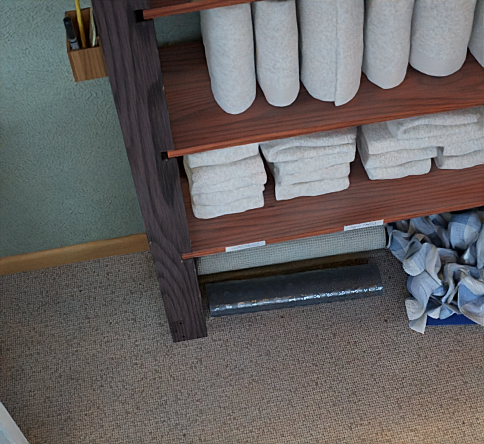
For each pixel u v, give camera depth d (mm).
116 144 2016
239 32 1498
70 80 1831
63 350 2175
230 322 2201
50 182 2079
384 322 2178
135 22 1347
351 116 1635
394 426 2011
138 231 2297
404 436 1995
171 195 1703
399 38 1565
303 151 1815
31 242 2252
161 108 1508
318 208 1934
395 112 1636
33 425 2055
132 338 2186
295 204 1944
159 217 1752
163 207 1729
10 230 2197
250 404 2064
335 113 1642
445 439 1984
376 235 2243
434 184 1958
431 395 2053
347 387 2077
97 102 1898
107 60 1397
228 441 2011
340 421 2026
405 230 2236
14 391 2111
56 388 2112
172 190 1692
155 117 1523
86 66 1455
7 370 2147
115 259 2333
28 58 1762
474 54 1690
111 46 1376
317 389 2079
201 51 1762
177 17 1749
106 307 2244
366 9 1576
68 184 2097
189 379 2111
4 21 1675
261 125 1633
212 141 1615
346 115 1638
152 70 1433
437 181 1963
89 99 1886
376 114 1636
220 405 2066
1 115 1874
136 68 1423
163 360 2145
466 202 1923
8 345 2190
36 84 1823
